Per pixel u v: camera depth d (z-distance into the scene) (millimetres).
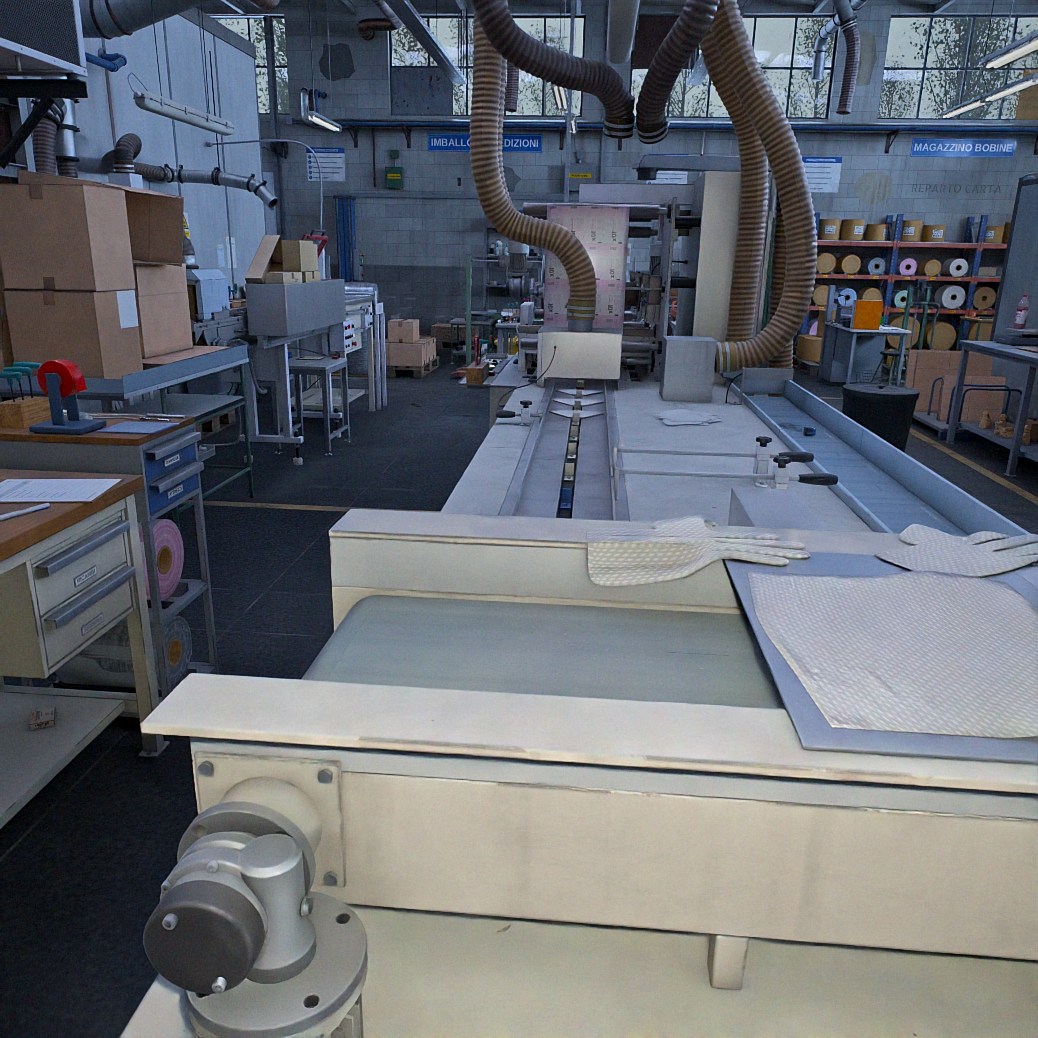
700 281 3706
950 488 2002
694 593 926
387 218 13604
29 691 2542
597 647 830
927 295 10722
